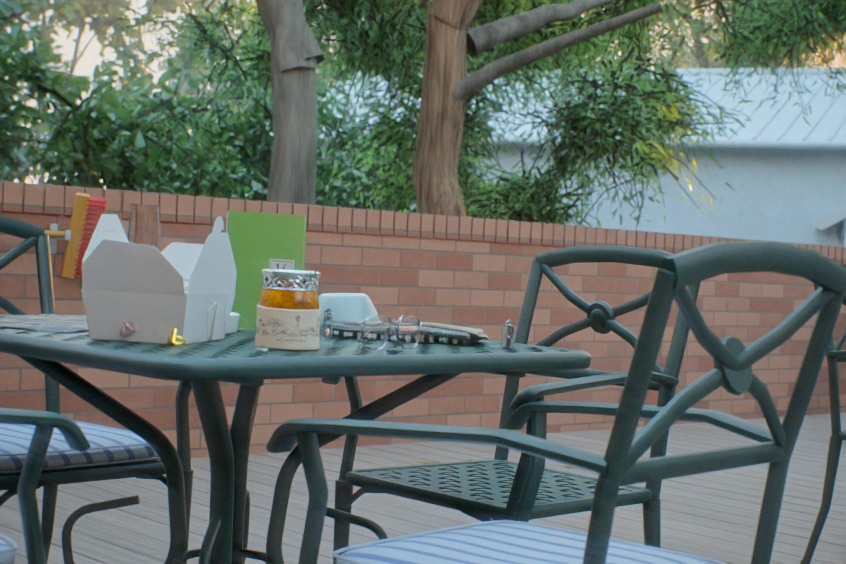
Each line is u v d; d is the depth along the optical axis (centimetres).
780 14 1079.8
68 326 240.0
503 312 708.7
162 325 215.8
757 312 857.3
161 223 572.5
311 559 196.3
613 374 278.2
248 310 261.5
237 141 1422.0
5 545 192.9
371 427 183.7
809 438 773.9
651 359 164.8
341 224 634.6
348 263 639.5
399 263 660.2
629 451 167.9
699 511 525.0
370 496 519.9
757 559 201.6
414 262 666.5
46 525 329.6
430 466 312.7
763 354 185.5
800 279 887.0
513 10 1160.2
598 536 168.0
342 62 1171.0
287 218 263.5
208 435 228.7
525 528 220.2
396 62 1123.4
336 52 1170.9
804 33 1244.6
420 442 674.0
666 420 172.9
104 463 286.7
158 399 575.7
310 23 1186.1
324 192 1529.7
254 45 1235.6
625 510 519.1
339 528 297.6
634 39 1145.3
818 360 197.8
